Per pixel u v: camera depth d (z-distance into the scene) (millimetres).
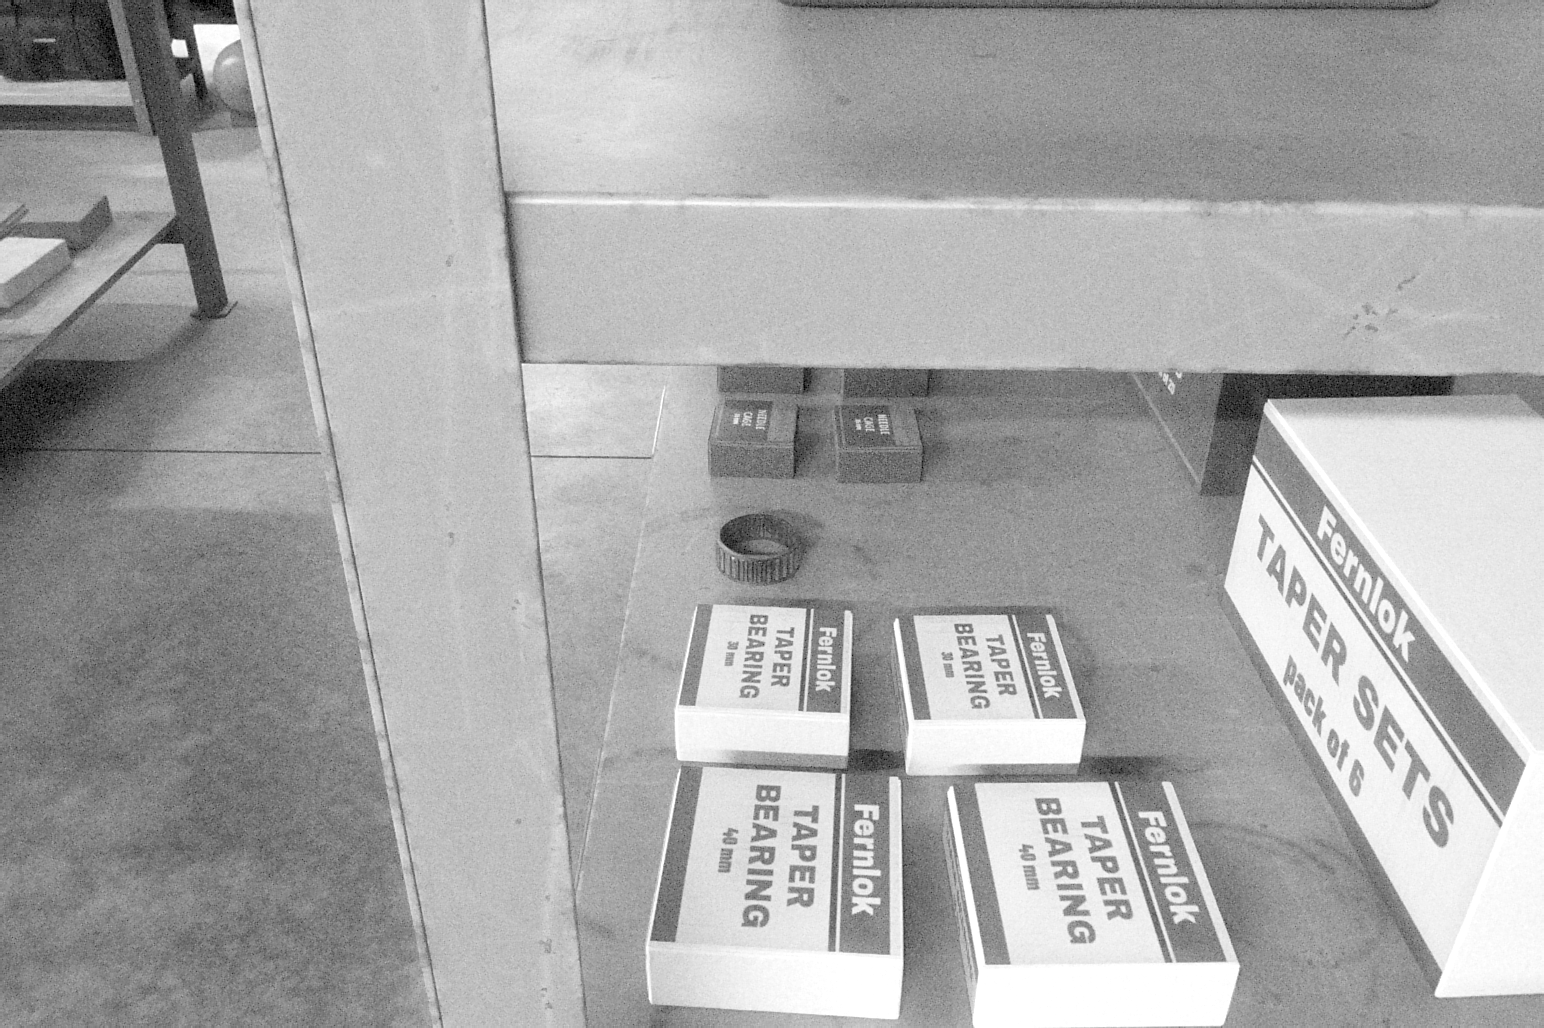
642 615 693
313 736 1881
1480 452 598
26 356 2372
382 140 219
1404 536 542
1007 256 232
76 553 2249
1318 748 592
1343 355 241
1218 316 237
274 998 1521
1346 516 561
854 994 485
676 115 265
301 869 1679
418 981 1541
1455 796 484
